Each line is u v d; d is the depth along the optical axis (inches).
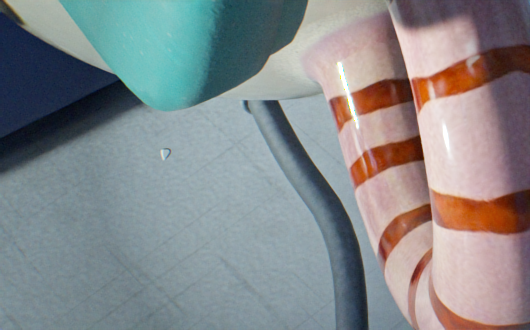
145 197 10.55
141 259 10.16
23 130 11.27
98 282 10.10
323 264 9.82
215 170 10.59
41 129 11.23
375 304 9.51
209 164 10.64
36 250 10.41
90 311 9.95
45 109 10.79
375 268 9.71
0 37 10.28
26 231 10.56
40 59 10.53
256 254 9.99
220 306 9.75
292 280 9.78
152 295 9.93
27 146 11.14
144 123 11.05
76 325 9.89
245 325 9.61
